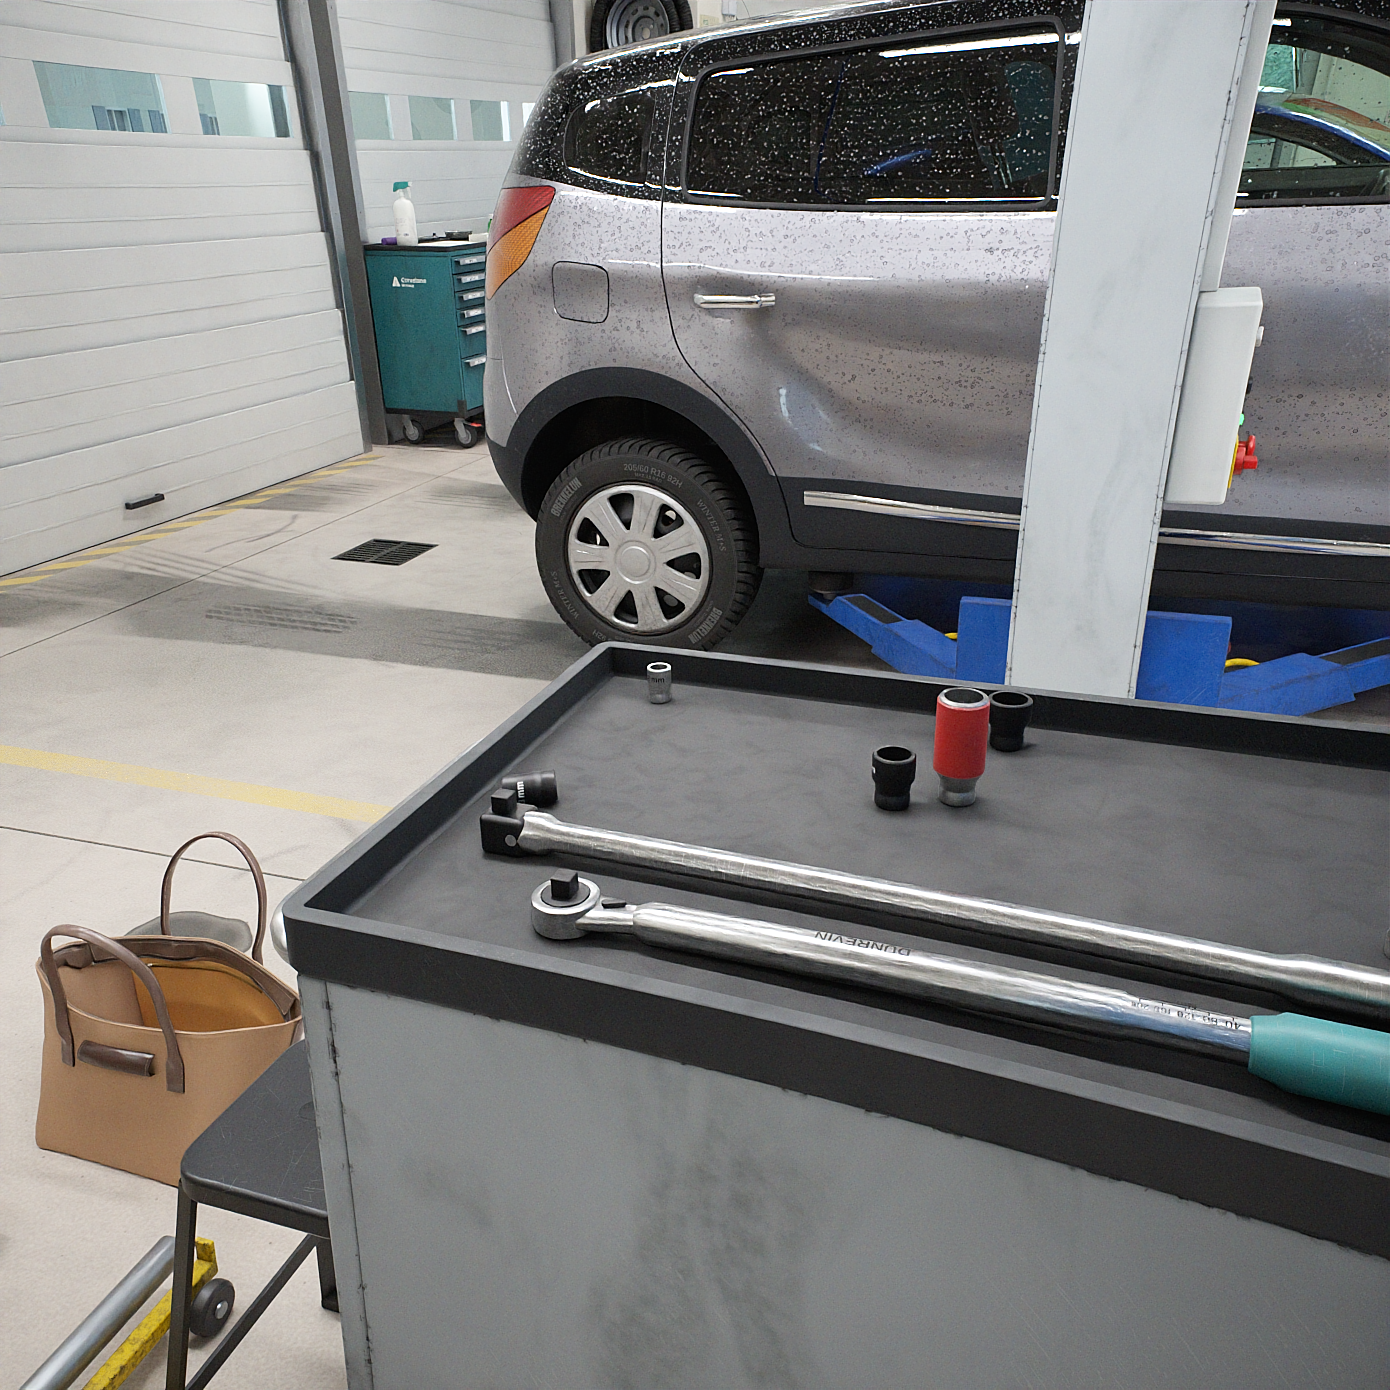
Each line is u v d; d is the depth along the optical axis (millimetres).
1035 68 3654
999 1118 589
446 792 865
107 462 4963
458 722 3318
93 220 4903
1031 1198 604
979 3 2876
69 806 2953
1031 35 3901
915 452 3094
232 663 3764
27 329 4653
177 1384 1347
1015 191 3028
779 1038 620
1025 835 830
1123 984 684
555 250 3238
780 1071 627
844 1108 626
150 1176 1873
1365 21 2634
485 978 679
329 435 6192
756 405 3149
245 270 5622
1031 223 2842
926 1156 618
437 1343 811
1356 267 2642
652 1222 704
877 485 3136
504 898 775
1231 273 2711
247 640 3944
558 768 939
